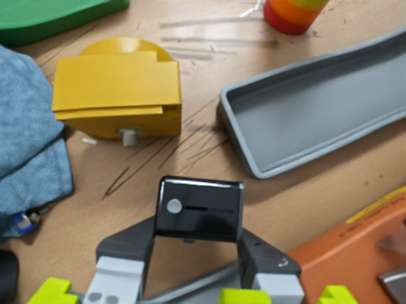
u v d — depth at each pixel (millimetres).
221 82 232
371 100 241
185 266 200
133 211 205
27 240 192
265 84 224
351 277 160
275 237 210
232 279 199
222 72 234
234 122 194
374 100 241
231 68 236
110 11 230
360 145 233
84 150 210
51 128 196
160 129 189
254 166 189
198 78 231
